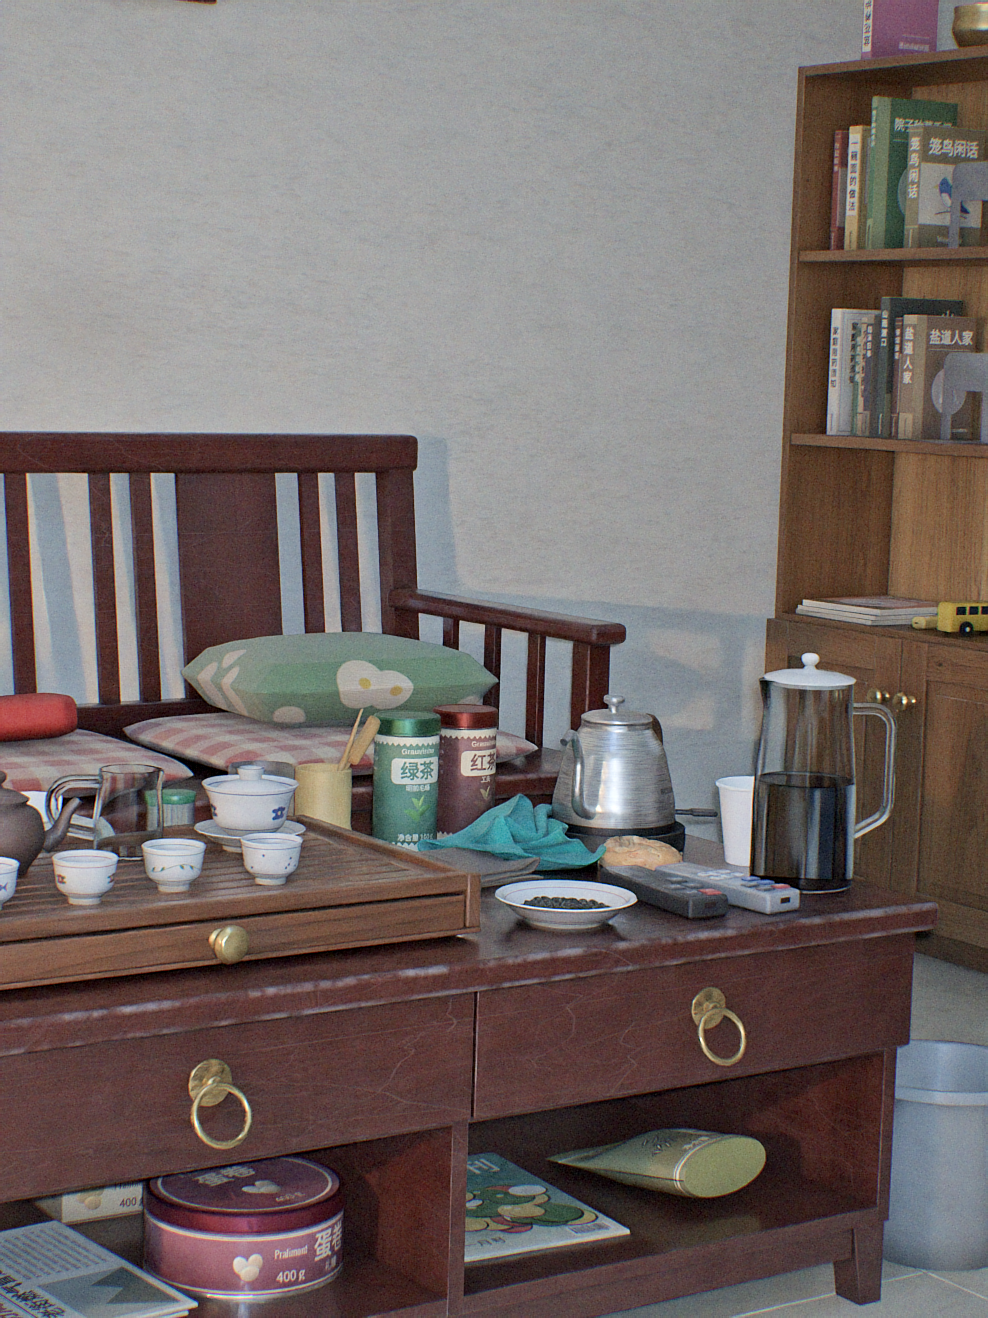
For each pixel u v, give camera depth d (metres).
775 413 4.570
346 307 4.056
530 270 4.242
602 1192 2.743
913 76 4.407
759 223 4.499
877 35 4.320
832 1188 2.779
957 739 4.191
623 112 4.309
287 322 4.000
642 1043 2.491
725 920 2.554
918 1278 2.821
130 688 3.923
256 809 2.514
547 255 4.257
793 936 2.564
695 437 4.476
